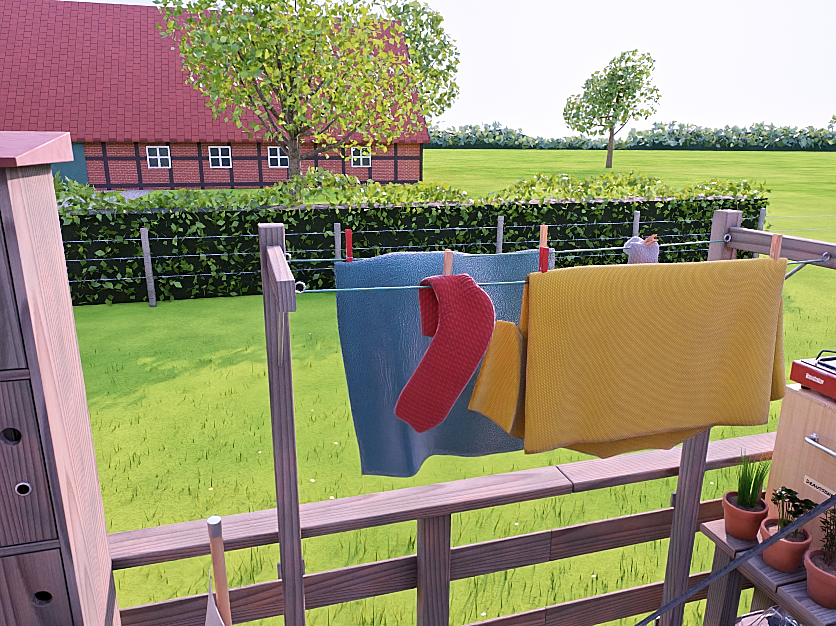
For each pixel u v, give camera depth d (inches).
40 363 36.45
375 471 49.45
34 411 36.86
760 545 15.78
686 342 43.02
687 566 64.76
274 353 46.16
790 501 59.15
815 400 60.63
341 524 55.04
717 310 43.10
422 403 38.11
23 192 35.70
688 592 18.11
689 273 41.69
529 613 68.89
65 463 39.79
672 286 41.41
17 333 35.47
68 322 42.76
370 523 55.86
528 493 60.03
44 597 48.70
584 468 64.23
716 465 66.18
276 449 48.23
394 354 46.29
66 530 39.23
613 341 41.00
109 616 47.94
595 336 40.51
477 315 36.66
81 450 43.63
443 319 36.77
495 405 41.47
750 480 62.93
